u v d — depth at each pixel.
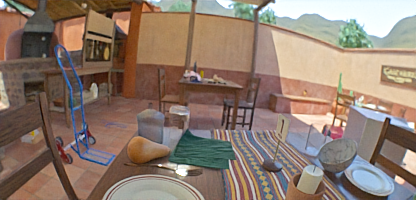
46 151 0.364
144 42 4.007
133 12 3.806
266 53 4.248
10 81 2.001
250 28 4.091
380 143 0.495
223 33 4.087
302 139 0.615
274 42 4.196
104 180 0.291
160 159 0.423
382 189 0.220
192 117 3.285
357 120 0.993
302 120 3.644
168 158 0.434
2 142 0.193
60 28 5.145
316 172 0.244
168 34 4.010
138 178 0.307
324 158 0.408
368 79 3.263
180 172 0.376
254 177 0.374
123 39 4.417
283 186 0.332
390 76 2.415
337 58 4.386
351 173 0.326
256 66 4.305
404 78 1.974
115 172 0.329
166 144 0.513
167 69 4.189
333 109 4.418
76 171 1.161
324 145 0.422
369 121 0.785
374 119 0.758
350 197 0.245
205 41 4.105
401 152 0.600
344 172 0.326
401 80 2.067
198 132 0.636
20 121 0.266
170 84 4.270
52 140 0.399
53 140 0.405
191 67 4.217
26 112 0.292
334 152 0.406
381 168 0.705
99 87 4.388
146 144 0.375
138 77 4.178
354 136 0.988
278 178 0.365
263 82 4.402
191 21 3.785
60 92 3.534
